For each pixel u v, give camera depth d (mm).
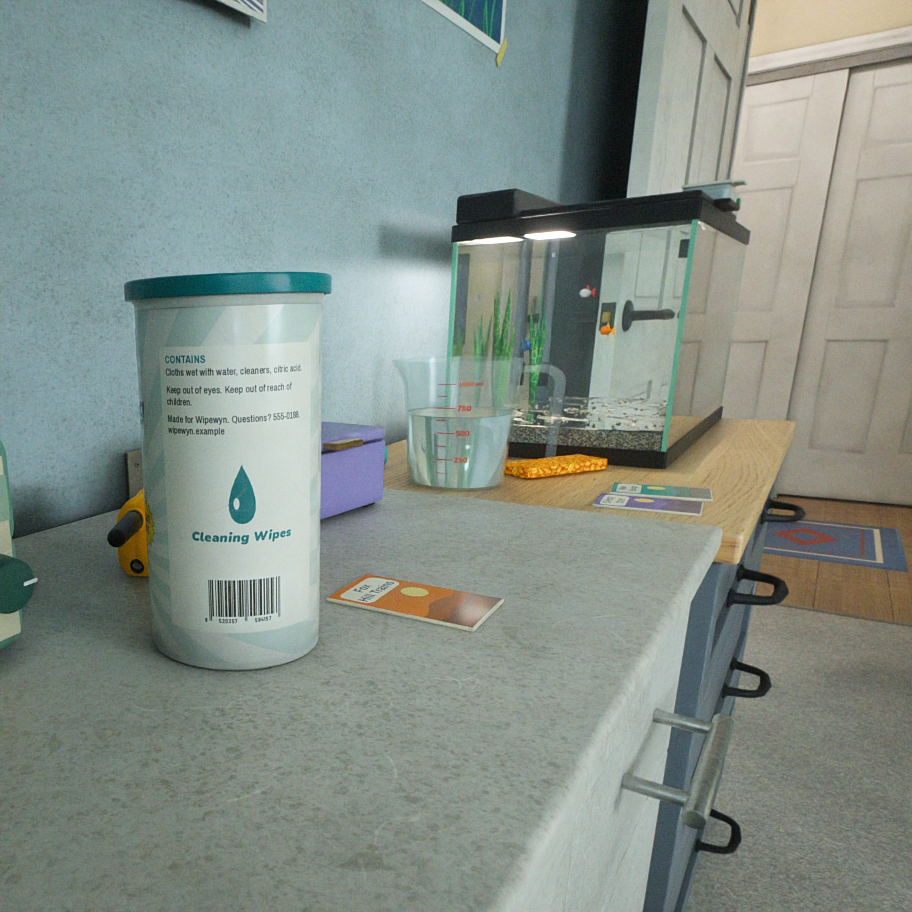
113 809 264
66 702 341
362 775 278
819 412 3517
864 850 1290
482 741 298
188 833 250
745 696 950
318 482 366
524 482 834
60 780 282
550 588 459
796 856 1282
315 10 849
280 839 246
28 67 579
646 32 1411
